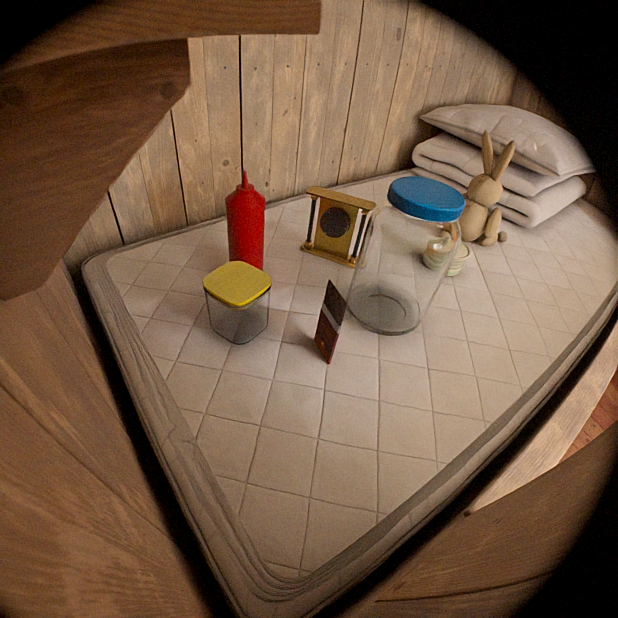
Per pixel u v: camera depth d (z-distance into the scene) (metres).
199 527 0.425
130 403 1.001
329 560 0.393
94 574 0.135
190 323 0.666
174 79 0.159
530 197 0.918
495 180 0.758
